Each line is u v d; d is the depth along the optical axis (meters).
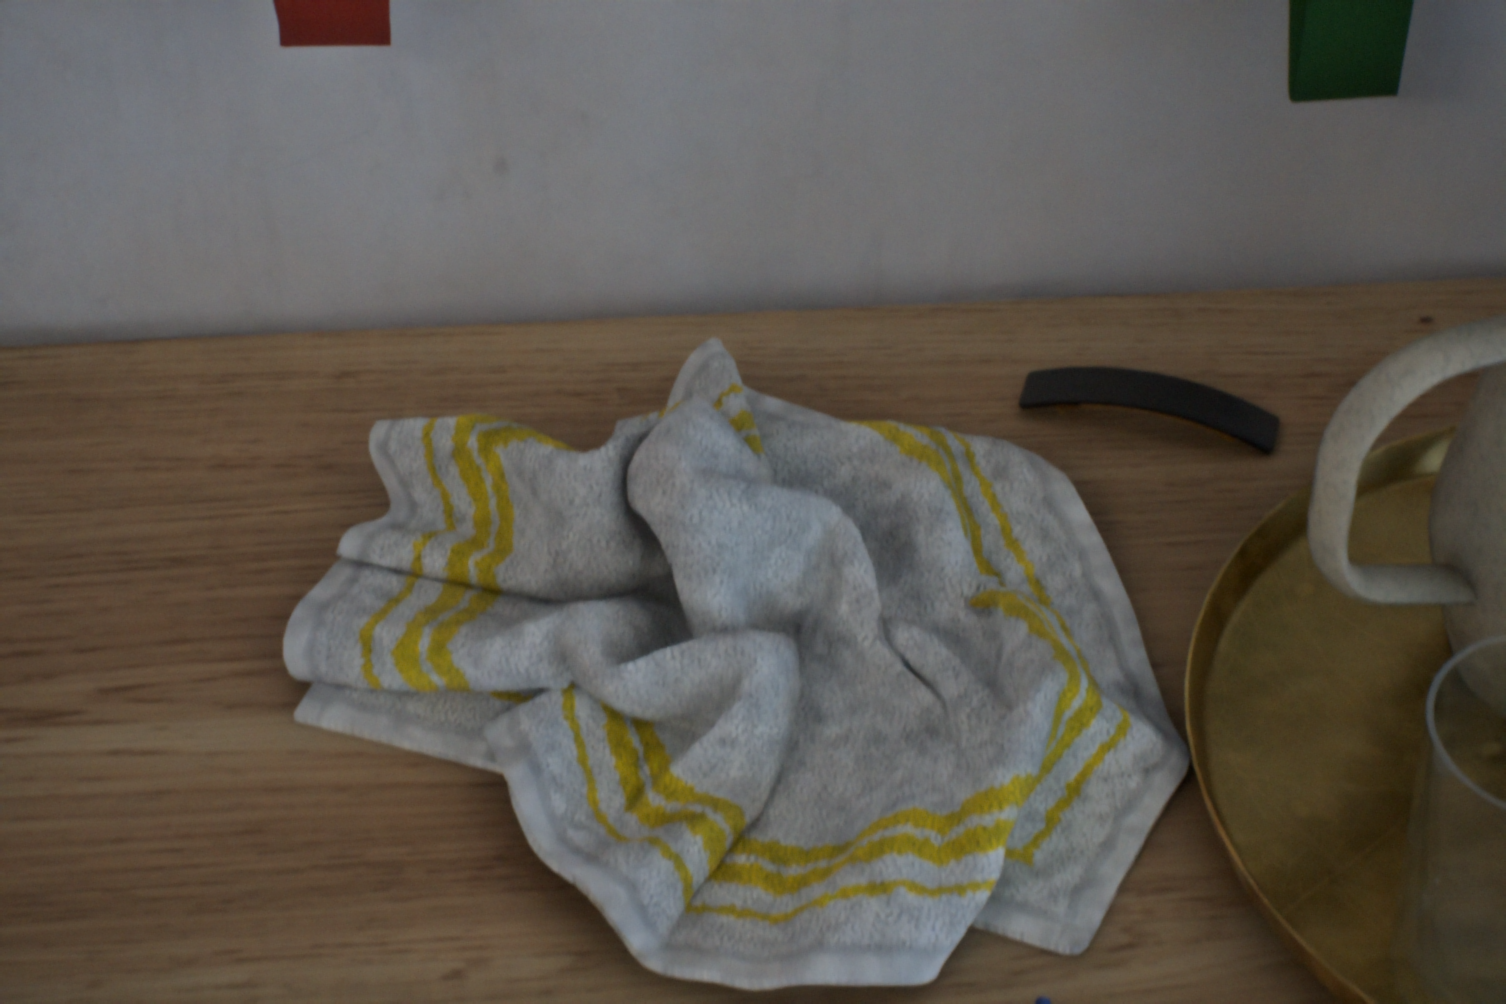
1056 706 0.899
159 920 0.888
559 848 0.886
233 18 1.029
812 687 0.956
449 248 1.105
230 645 0.977
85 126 1.056
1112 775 0.919
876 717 0.945
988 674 0.951
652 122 1.072
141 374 1.085
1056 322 1.107
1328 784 0.922
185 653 0.974
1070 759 0.914
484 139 1.072
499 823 0.917
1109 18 1.055
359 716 0.947
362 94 1.055
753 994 0.866
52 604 0.992
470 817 0.919
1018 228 1.118
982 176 1.100
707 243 1.112
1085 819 0.912
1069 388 1.059
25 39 1.029
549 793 0.904
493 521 0.994
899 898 0.862
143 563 1.007
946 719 0.940
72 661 0.972
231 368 1.088
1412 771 0.926
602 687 0.917
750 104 1.070
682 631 0.968
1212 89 1.080
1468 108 1.094
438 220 1.096
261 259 1.102
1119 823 0.911
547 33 1.042
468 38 1.041
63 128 1.055
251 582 1.000
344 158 1.073
